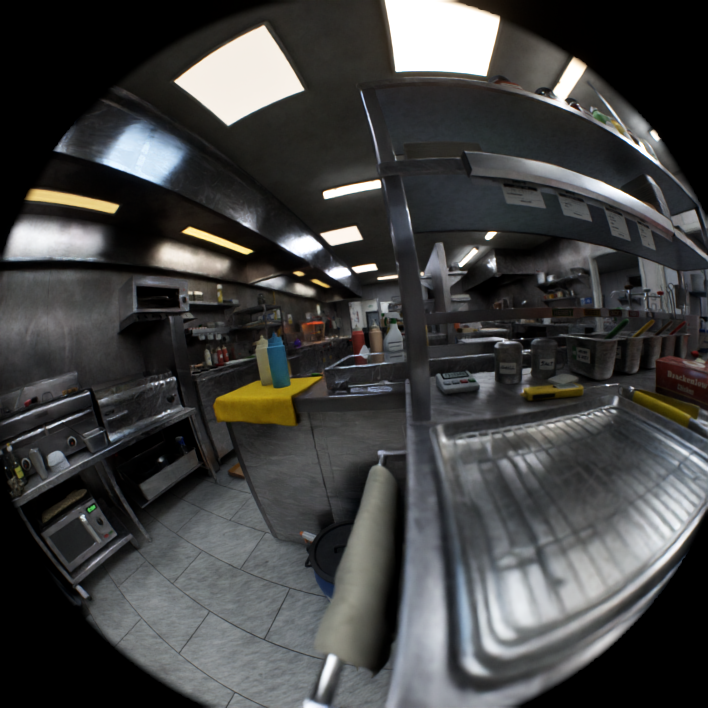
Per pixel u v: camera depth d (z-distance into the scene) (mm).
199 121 554
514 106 189
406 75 506
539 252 3408
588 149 196
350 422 685
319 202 2111
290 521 847
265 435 762
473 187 289
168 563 567
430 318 536
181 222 1442
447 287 2254
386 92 231
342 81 560
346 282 4718
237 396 769
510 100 174
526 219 377
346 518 775
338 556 520
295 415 706
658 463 60
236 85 390
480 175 226
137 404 912
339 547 529
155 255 1465
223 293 2611
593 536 64
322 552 537
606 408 188
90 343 868
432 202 360
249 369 2196
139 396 924
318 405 690
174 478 1079
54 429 337
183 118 459
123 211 819
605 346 284
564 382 340
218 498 1234
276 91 536
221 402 766
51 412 330
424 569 100
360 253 4205
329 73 484
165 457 1222
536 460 174
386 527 193
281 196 1830
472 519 132
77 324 727
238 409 750
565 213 207
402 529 740
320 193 1925
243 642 295
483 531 104
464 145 284
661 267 700
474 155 209
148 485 850
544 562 62
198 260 2096
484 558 94
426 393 320
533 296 4099
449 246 3989
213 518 1023
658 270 751
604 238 333
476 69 330
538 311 472
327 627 78
